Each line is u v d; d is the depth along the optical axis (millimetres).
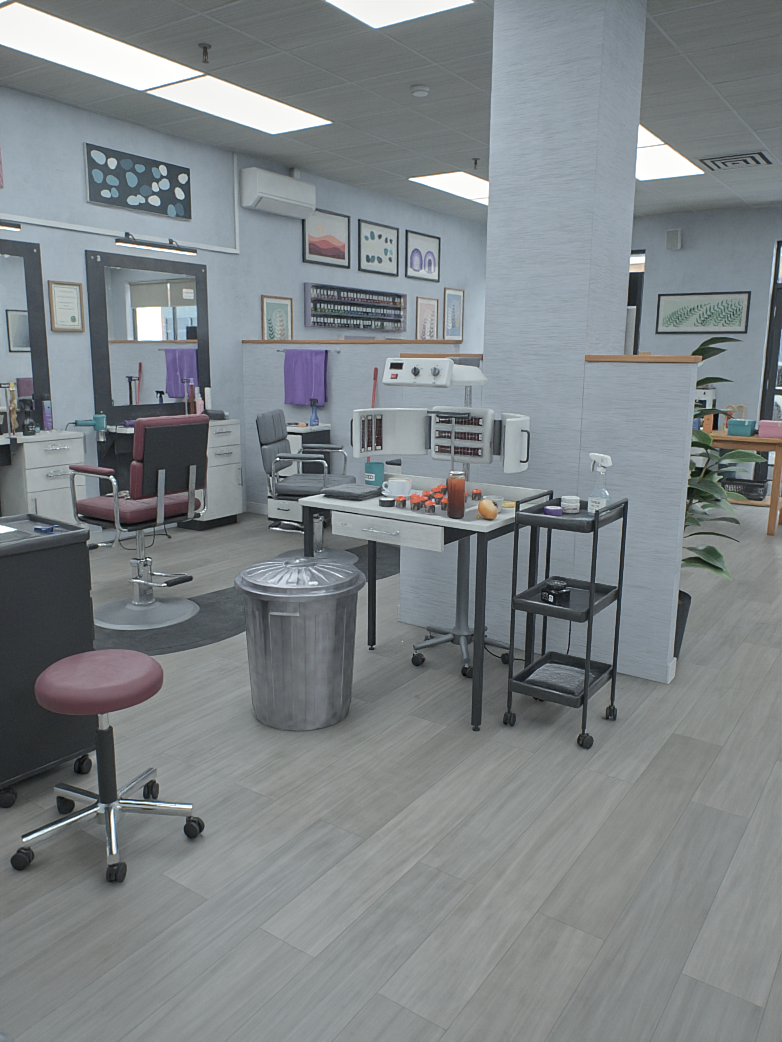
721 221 8969
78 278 5570
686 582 5084
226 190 6567
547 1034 1687
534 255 3537
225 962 1876
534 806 2539
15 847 2301
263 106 5330
